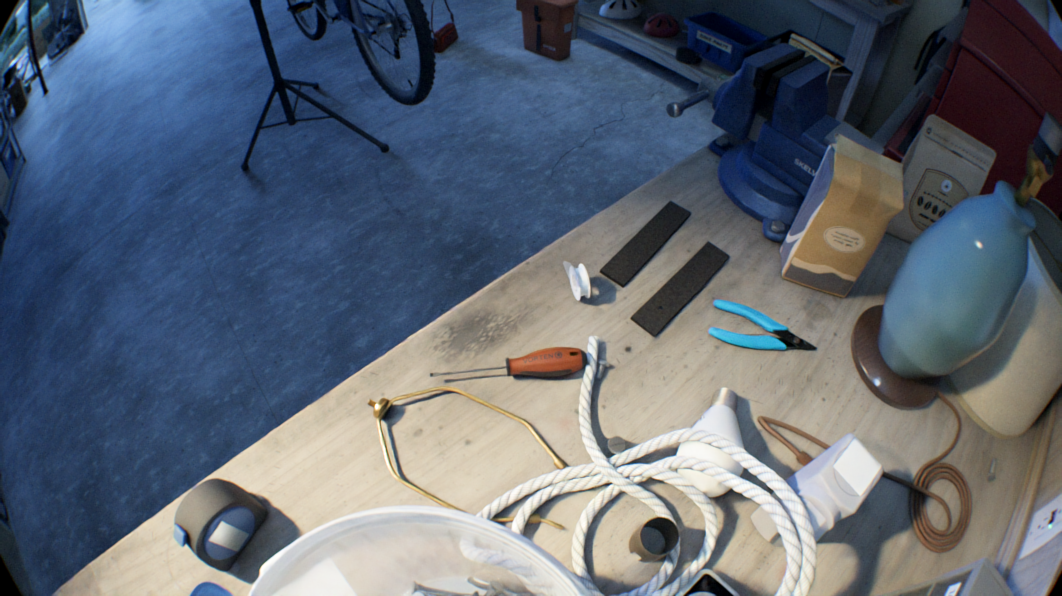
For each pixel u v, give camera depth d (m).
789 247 0.527
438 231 1.831
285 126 2.306
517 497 0.402
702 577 0.347
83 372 1.425
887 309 0.431
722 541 0.381
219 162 2.158
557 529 0.394
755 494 0.310
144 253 1.801
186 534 0.304
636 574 0.368
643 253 0.567
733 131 0.612
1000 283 0.291
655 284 0.547
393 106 2.358
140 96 2.809
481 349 0.499
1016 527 0.308
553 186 1.975
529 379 0.479
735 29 2.310
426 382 0.476
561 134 2.187
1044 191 0.468
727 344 0.500
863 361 0.467
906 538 0.358
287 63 2.774
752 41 2.274
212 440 1.321
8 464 1.084
